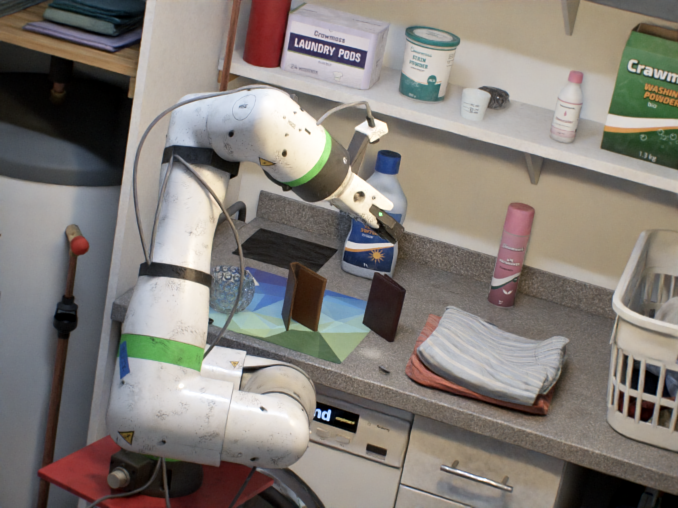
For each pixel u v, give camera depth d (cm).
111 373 340.2
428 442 320.9
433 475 322.6
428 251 373.5
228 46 342.0
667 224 356.3
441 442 320.1
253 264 358.5
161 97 325.0
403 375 321.7
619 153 335.9
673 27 344.0
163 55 320.2
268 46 346.8
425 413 315.4
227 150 253.3
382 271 360.6
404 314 348.1
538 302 366.5
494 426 311.8
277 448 250.1
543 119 349.2
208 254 257.1
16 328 348.5
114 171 340.9
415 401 315.3
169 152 257.1
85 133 345.9
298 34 345.5
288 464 252.4
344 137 373.4
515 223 353.2
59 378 349.2
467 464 319.7
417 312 350.2
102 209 343.3
